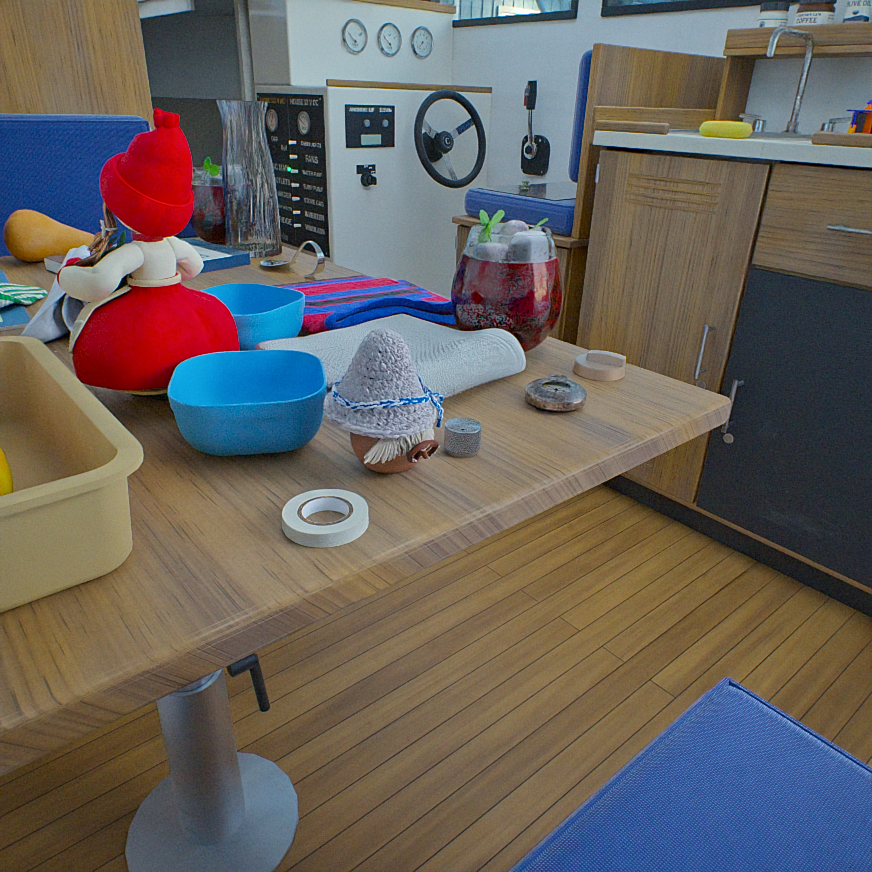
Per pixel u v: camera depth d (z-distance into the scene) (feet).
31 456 1.415
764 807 1.773
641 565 5.201
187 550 1.163
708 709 2.063
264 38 7.689
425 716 3.870
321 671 4.149
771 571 5.182
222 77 10.791
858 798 1.804
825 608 4.814
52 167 4.349
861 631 4.612
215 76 10.839
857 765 1.904
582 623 4.601
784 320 4.464
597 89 5.295
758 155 4.285
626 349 5.468
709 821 1.734
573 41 7.376
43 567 1.010
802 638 4.533
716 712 2.048
